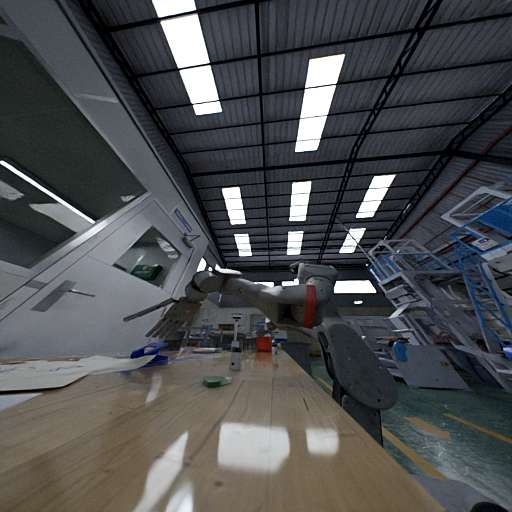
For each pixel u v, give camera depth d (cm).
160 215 137.1
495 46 426.3
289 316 41.6
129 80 455.4
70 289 67.9
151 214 126.2
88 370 29.2
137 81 481.9
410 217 877.8
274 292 39.3
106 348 85.0
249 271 1351.9
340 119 593.0
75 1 338.7
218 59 450.8
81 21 349.6
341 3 366.1
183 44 423.2
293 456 9.2
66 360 39.9
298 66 462.2
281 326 90.9
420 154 693.9
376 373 44.8
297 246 1170.8
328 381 296.4
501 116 525.0
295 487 7.2
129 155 109.0
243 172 798.6
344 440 10.8
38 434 10.7
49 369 28.9
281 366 41.5
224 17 384.0
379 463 8.8
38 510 6.0
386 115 580.5
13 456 8.7
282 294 37.8
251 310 723.8
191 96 528.1
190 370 33.5
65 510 6.1
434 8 345.1
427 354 300.7
